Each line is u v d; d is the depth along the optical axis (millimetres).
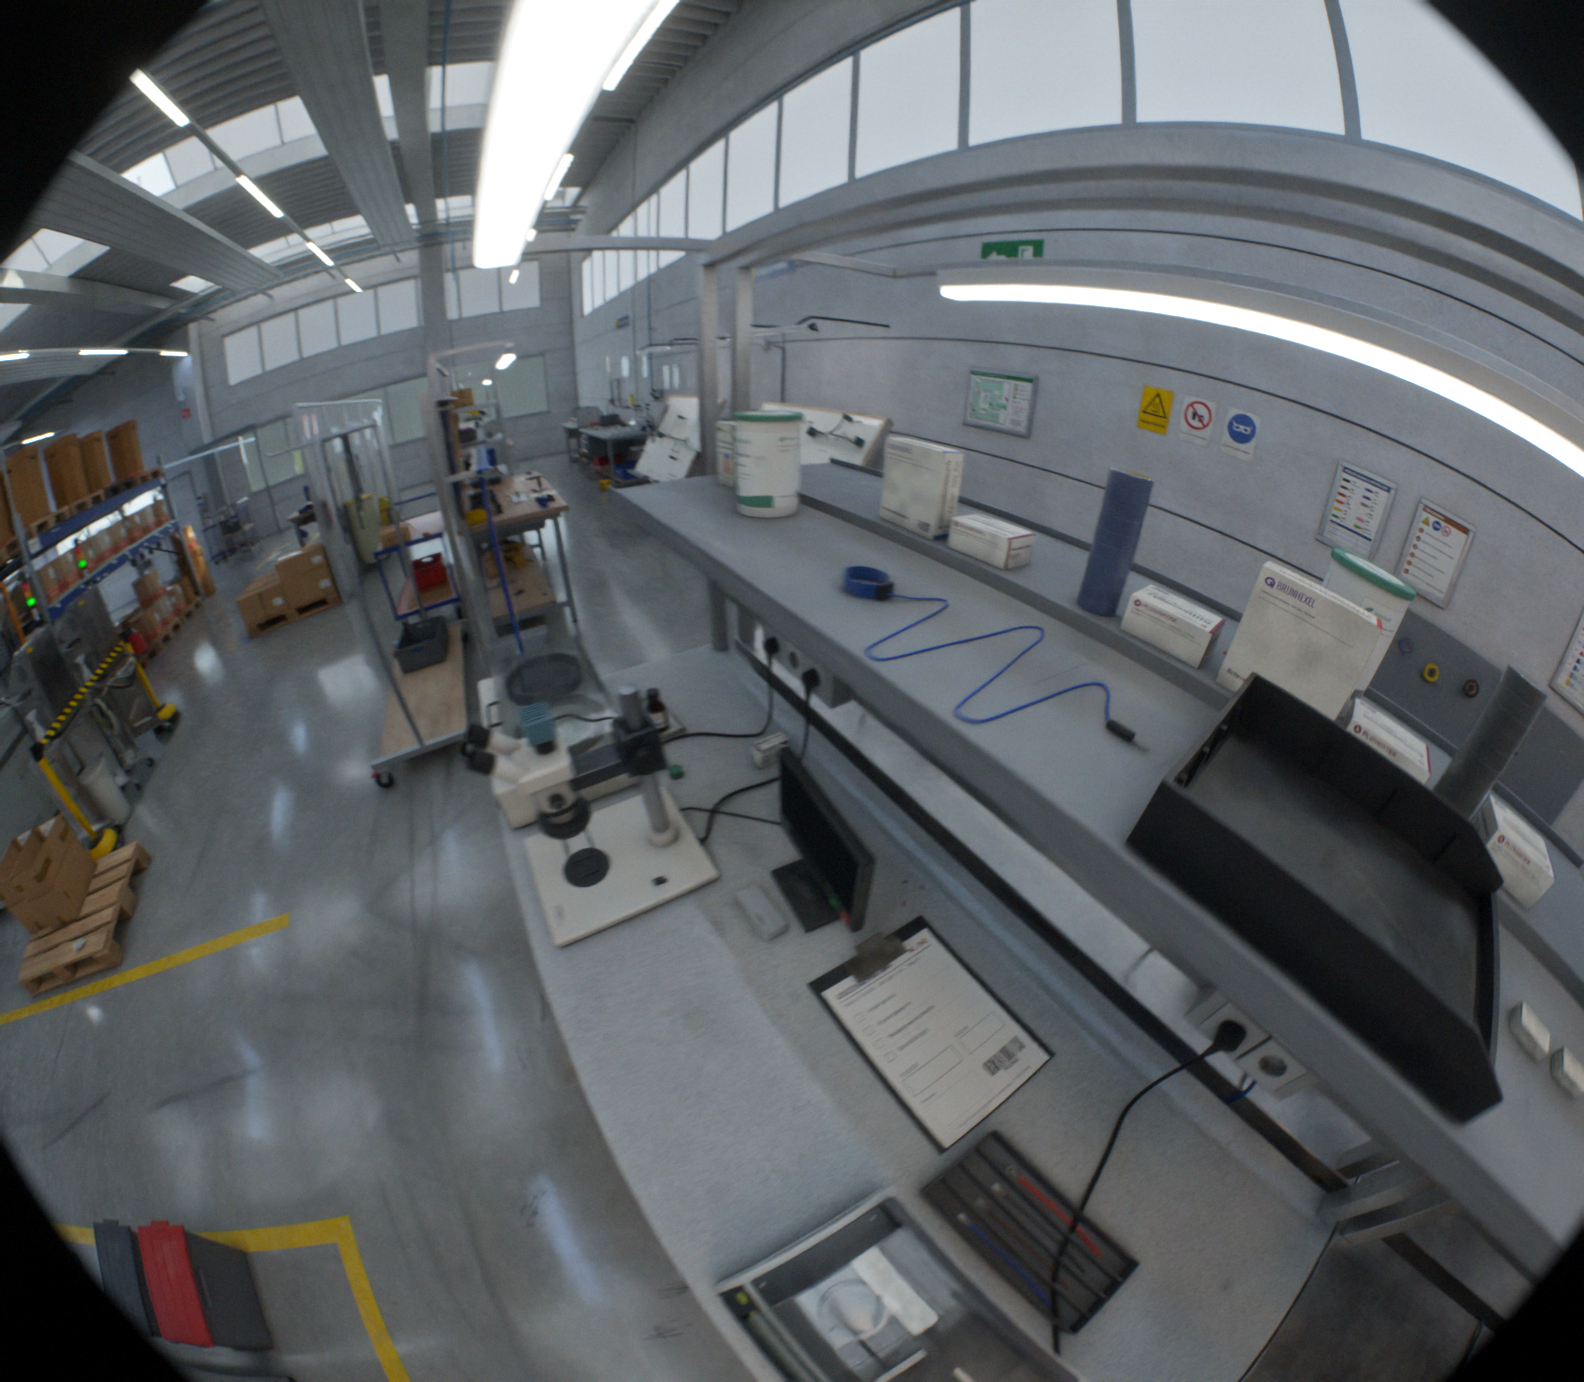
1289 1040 198
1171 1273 314
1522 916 179
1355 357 448
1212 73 690
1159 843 290
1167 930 273
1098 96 1135
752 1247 412
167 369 3779
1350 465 1162
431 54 1538
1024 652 529
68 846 789
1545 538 547
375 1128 904
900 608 604
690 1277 370
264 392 5818
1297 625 404
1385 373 902
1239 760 377
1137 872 286
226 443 5698
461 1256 679
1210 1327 221
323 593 3799
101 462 1850
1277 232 961
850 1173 500
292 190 2534
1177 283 628
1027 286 890
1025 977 737
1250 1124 527
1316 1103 450
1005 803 374
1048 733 419
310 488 3230
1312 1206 311
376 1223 657
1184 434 1702
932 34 1414
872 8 1454
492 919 1629
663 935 788
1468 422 692
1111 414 1945
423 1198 783
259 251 3890
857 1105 579
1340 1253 219
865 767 1194
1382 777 298
